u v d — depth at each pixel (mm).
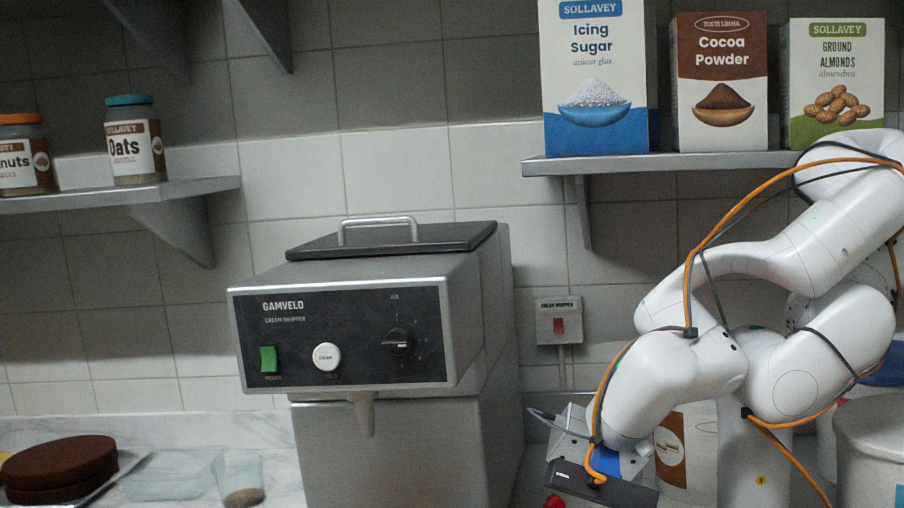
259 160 1409
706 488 1234
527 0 1328
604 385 850
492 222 1221
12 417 1542
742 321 1485
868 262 946
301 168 1413
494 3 1330
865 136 927
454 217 1436
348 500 1070
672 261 1455
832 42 1105
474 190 1422
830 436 1285
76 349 1516
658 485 1310
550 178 1415
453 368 891
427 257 1001
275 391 900
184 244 1347
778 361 873
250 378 895
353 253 1025
